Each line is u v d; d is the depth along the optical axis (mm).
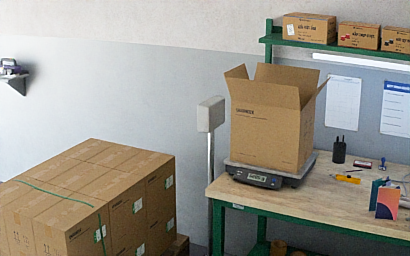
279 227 3389
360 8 2778
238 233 3554
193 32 3316
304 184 2634
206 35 3278
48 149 4245
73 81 3912
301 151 2599
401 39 2510
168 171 3114
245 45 3171
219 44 3252
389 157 2917
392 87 2806
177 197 3721
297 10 2957
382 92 2842
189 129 3522
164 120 3600
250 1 3079
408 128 2819
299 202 2443
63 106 4030
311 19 2682
